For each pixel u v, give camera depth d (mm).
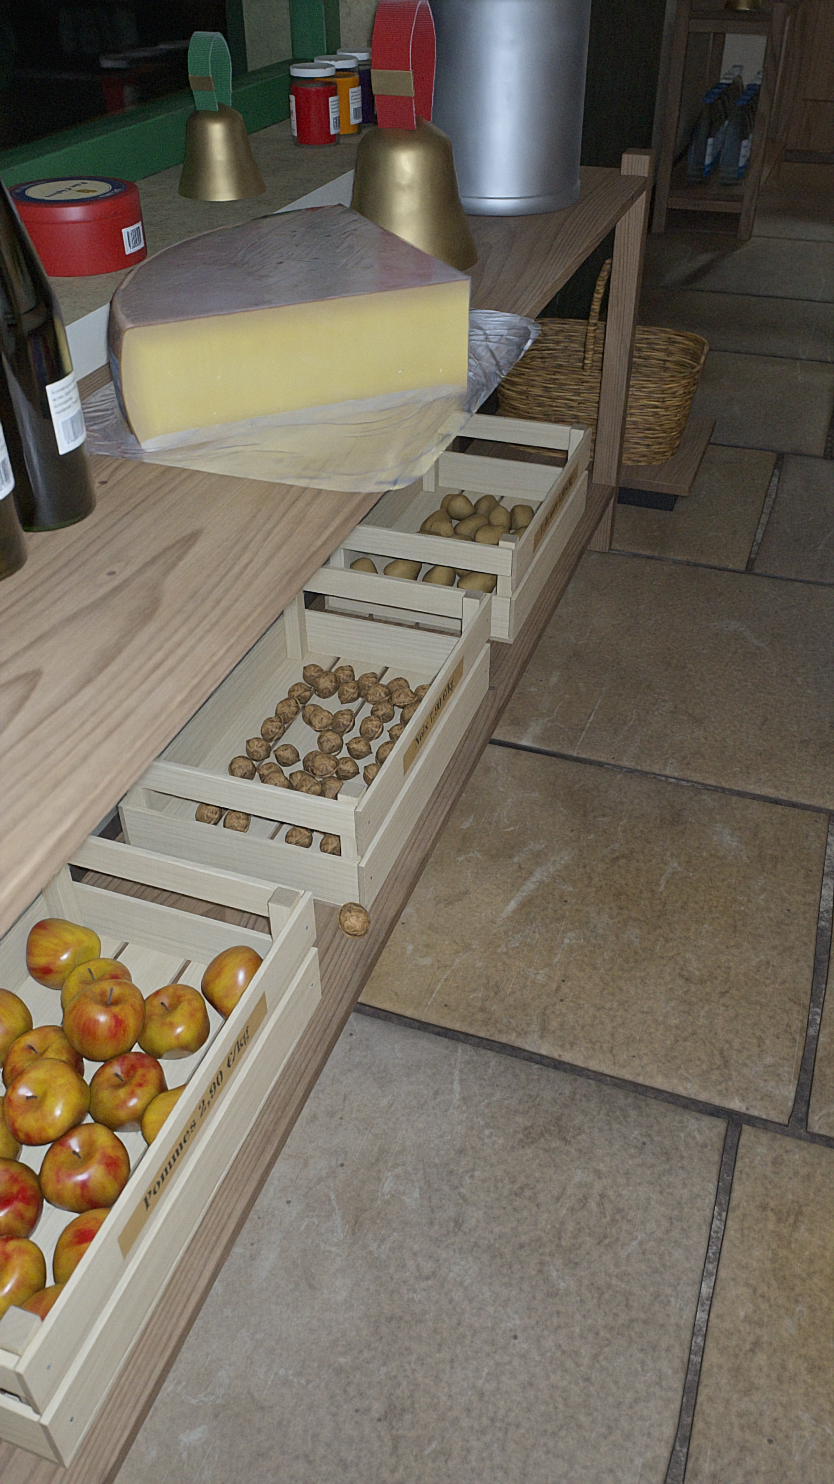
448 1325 1050
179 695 697
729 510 2337
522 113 1524
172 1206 916
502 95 1510
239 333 956
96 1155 956
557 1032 1309
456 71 1513
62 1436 813
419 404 1060
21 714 682
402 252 1084
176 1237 937
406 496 2008
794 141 5082
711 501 2370
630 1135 1204
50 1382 778
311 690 1596
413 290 1001
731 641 1952
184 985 1106
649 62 3196
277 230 1149
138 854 1124
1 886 569
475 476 2061
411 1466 958
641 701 1817
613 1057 1281
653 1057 1281
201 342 947
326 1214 1136
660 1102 1237
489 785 1656
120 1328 869
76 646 741
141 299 973
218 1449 970
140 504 902
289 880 1271
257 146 1799
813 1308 1060
